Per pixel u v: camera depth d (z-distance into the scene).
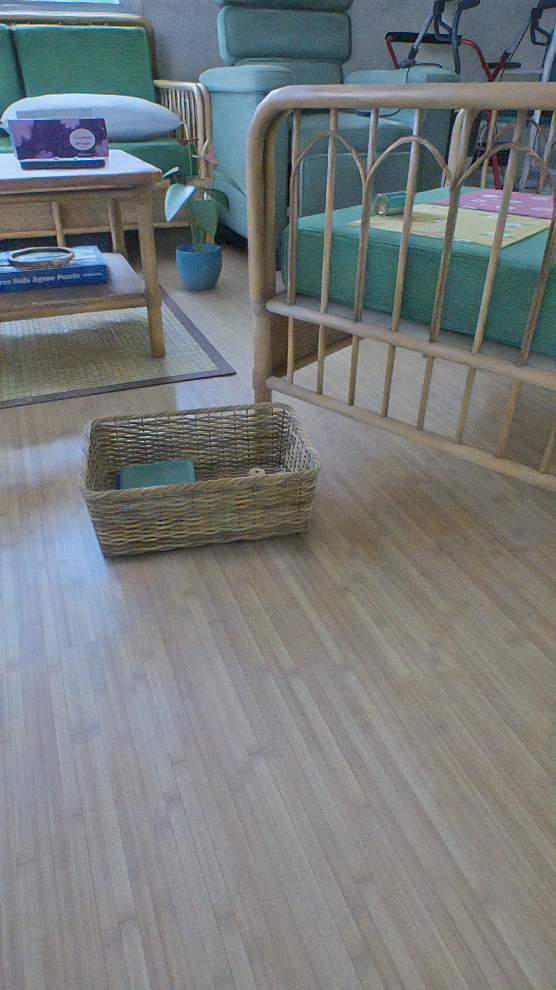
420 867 0.567
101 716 0.702
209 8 2.685
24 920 0.528
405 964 0.503
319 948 0.513
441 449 0.920
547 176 0.674
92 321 1.829
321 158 2.111
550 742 0.676
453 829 0.597
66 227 2.199
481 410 1.359
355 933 0.522
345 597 0.866
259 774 0.644
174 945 0.514
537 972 0.498
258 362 1.085
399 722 0.698
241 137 2.158
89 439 0.982
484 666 0.765
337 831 0.595
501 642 0.798
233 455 1.119
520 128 0.677
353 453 1.199
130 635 0.805
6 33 2.351
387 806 0.616
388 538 0.978
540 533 0.991
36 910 0.535
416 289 0.883
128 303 1.492
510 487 1.102
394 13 2.963
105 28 2.466
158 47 2.694
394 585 0.887
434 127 2.240
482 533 0.990
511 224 0.959
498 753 0.665
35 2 2.469
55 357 1.592
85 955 0.507
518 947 0.513
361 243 0.860
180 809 0.612
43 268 1.499
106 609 0.844
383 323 0.924
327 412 1.346
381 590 0.878
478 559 0.936
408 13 2.985
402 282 0.855
